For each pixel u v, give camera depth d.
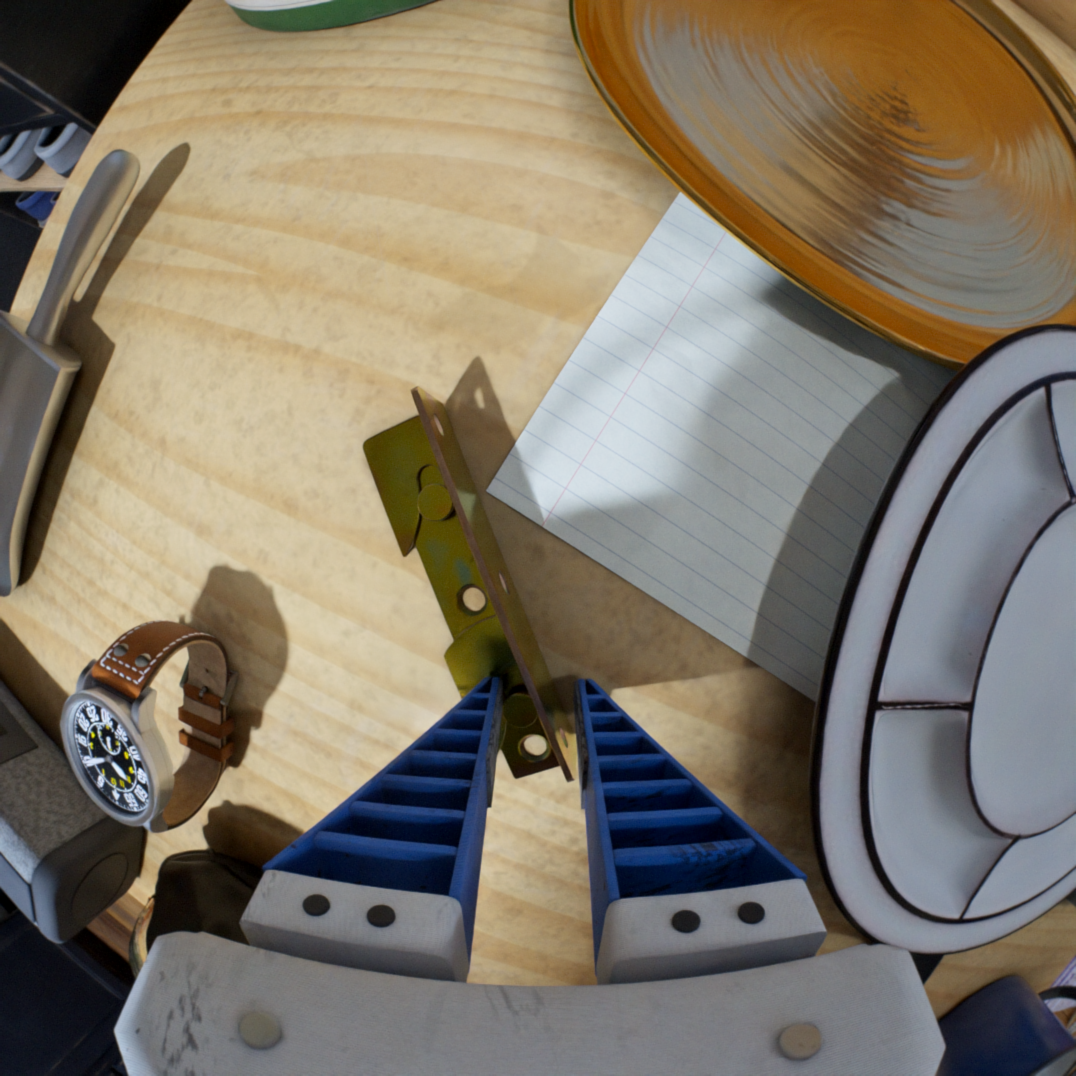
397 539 0.167
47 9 0.108
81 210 0.143
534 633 0.169
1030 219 0.137
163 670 0.185
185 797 0.161
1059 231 0.135
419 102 0.163
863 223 0.148
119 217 0.179
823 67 0.143
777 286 0.154
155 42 0.196
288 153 0.169
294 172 0.169
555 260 0.162
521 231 0.162
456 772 0.118
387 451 0.166
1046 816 0.132
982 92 0.133
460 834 0.097
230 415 0.176
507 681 0.168
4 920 0.754
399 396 0.169
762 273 0.154
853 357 0.153
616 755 0.118
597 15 0.144
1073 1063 0.074
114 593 0.186
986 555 0.138
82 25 0.138
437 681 0.173
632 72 0.150
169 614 0.183
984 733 0.142
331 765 0.179
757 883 0.083
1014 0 0.117
